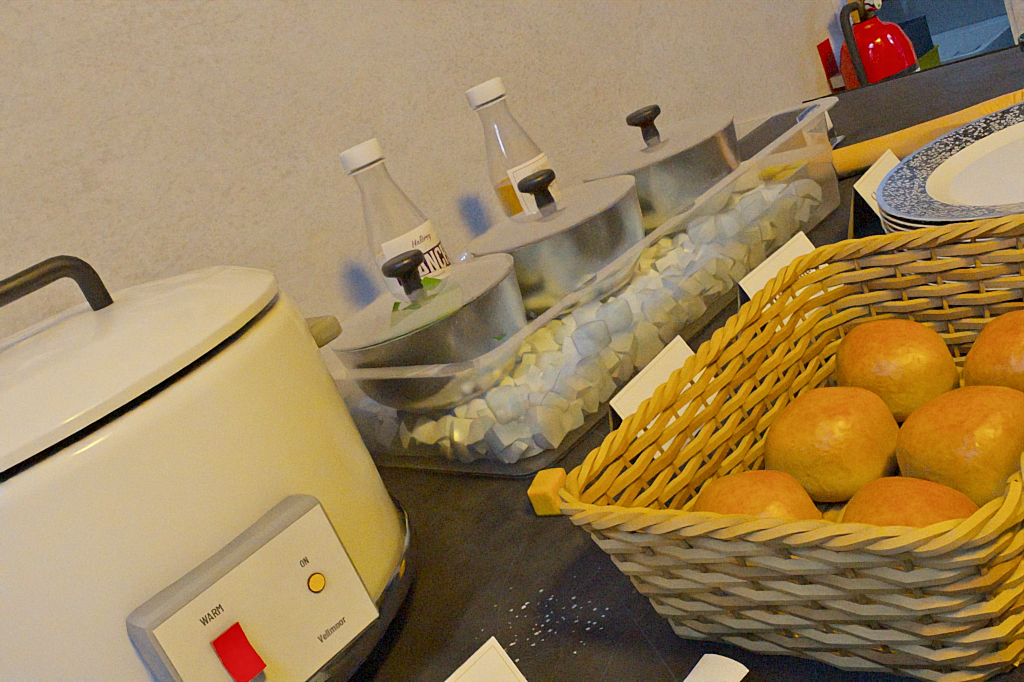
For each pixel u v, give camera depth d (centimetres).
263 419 48.5
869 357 54.3
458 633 54.9
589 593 53.2
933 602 34.6
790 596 39.3
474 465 75.5
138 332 46.9
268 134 99.2
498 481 71.1
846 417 49.2
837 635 39.2
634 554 43.8
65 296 85.6
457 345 73.4
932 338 54.2
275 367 50.2
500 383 78.6
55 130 85.9
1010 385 48.5
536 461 71.5
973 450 43.3
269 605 45.2
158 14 92.5
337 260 103.6
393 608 53.2
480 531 65.1
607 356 75.8
